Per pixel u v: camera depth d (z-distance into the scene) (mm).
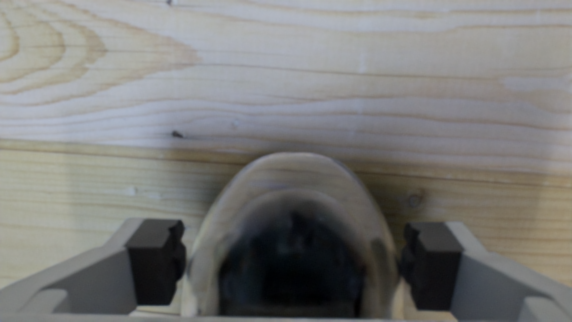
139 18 161
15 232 195
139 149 177
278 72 161
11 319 53
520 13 146
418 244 91
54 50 168
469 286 85
